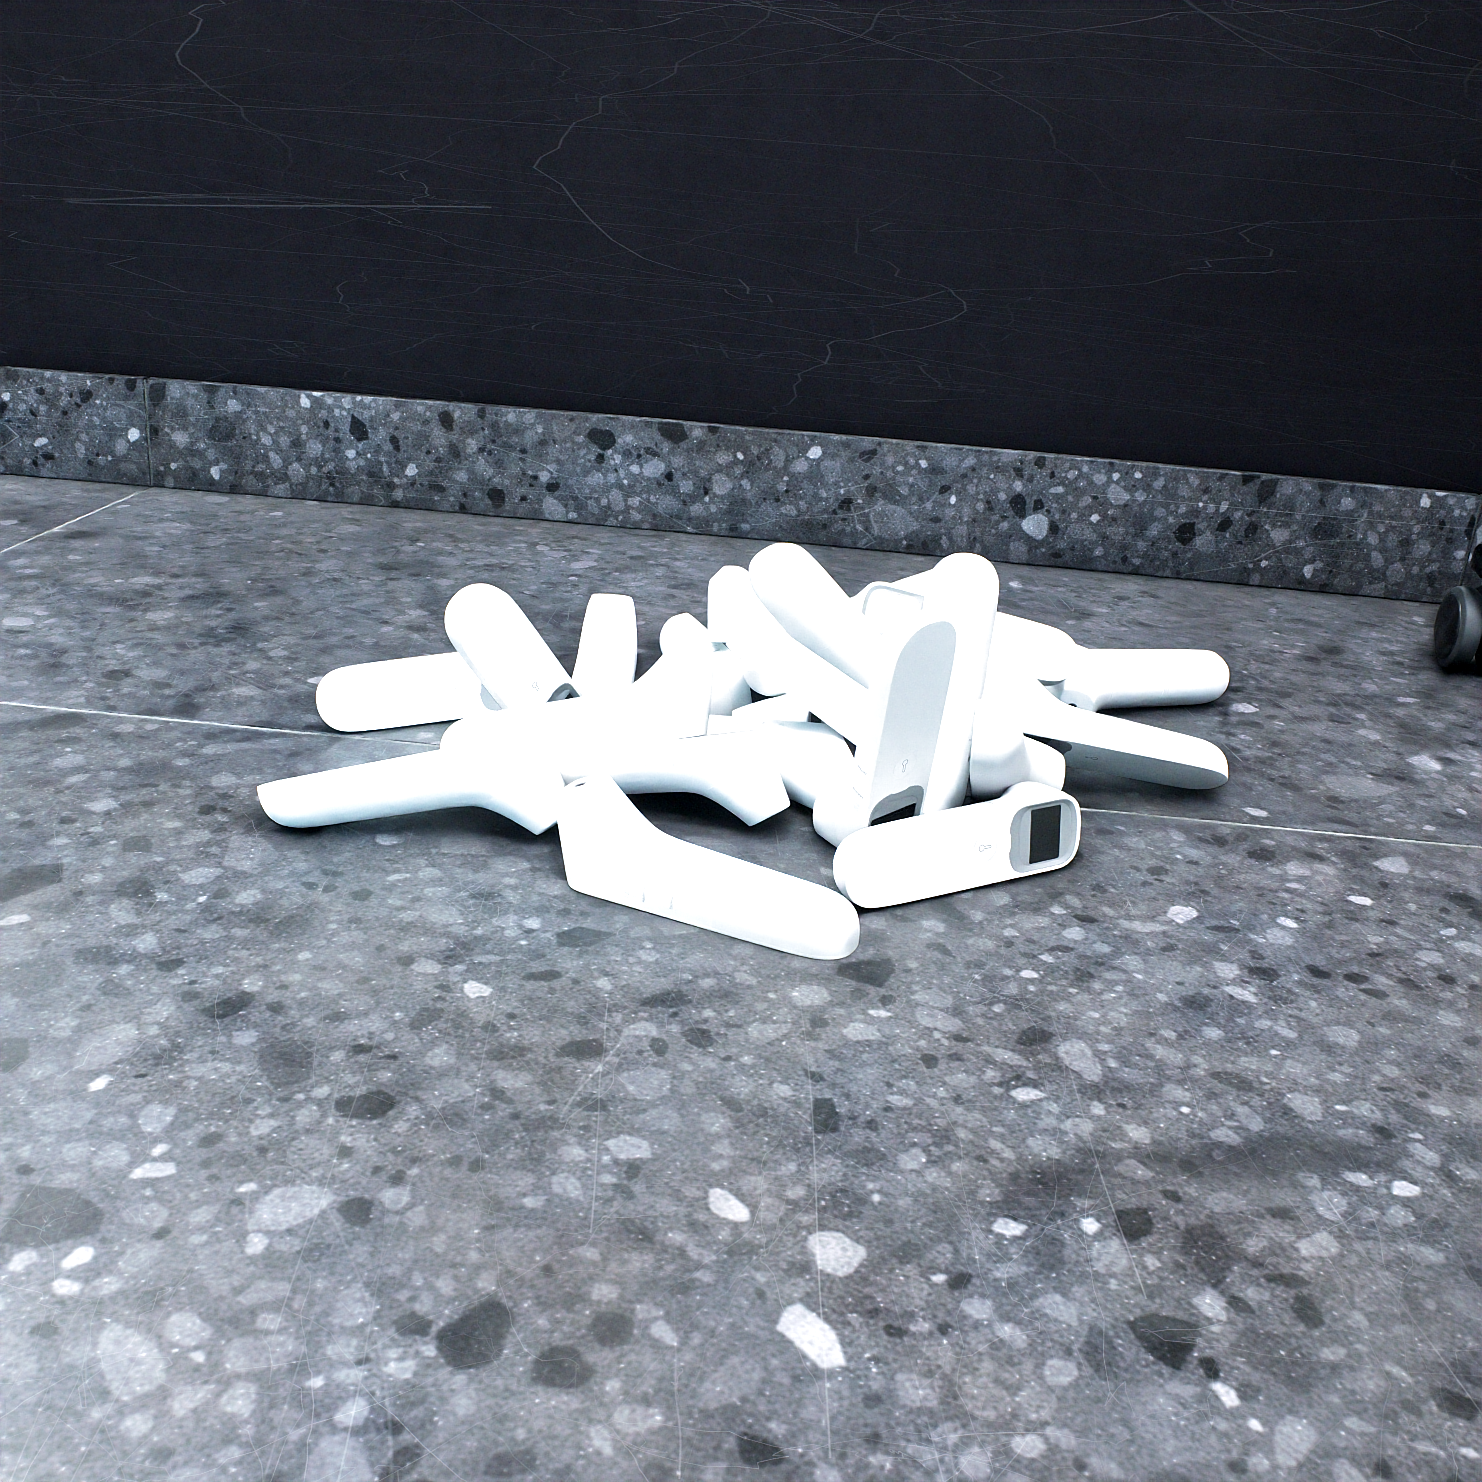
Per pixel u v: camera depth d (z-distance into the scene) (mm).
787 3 1128
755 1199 446
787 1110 490
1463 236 1152
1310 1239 446
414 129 1185
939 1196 453
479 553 1165
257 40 1168
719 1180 453
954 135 1155
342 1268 404
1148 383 1215
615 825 618
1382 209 1150
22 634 895
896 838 629
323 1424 353
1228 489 1232
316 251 1228
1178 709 926
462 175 1196
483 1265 409
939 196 1173
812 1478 349
